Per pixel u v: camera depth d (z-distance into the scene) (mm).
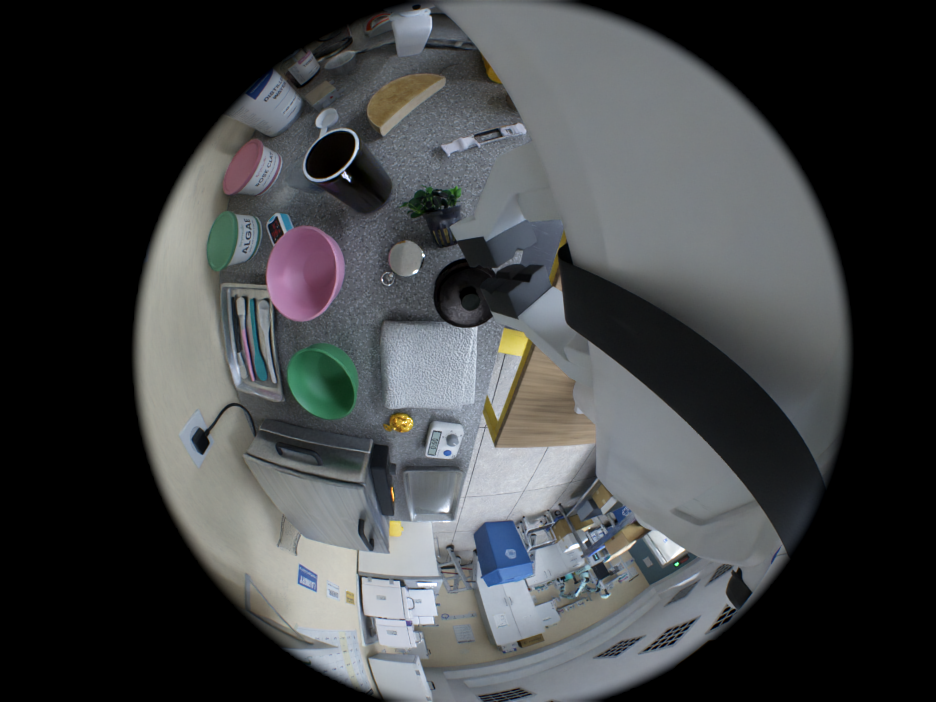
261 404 293
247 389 256
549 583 2869
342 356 275
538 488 2244
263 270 213
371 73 106
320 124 133
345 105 133
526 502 2342
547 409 541
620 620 1540
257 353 253
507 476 1975
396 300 305
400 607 689
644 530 1512
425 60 118
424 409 394
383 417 379
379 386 353
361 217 240
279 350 273
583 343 53
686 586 1327
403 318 319
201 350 151
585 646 1068
